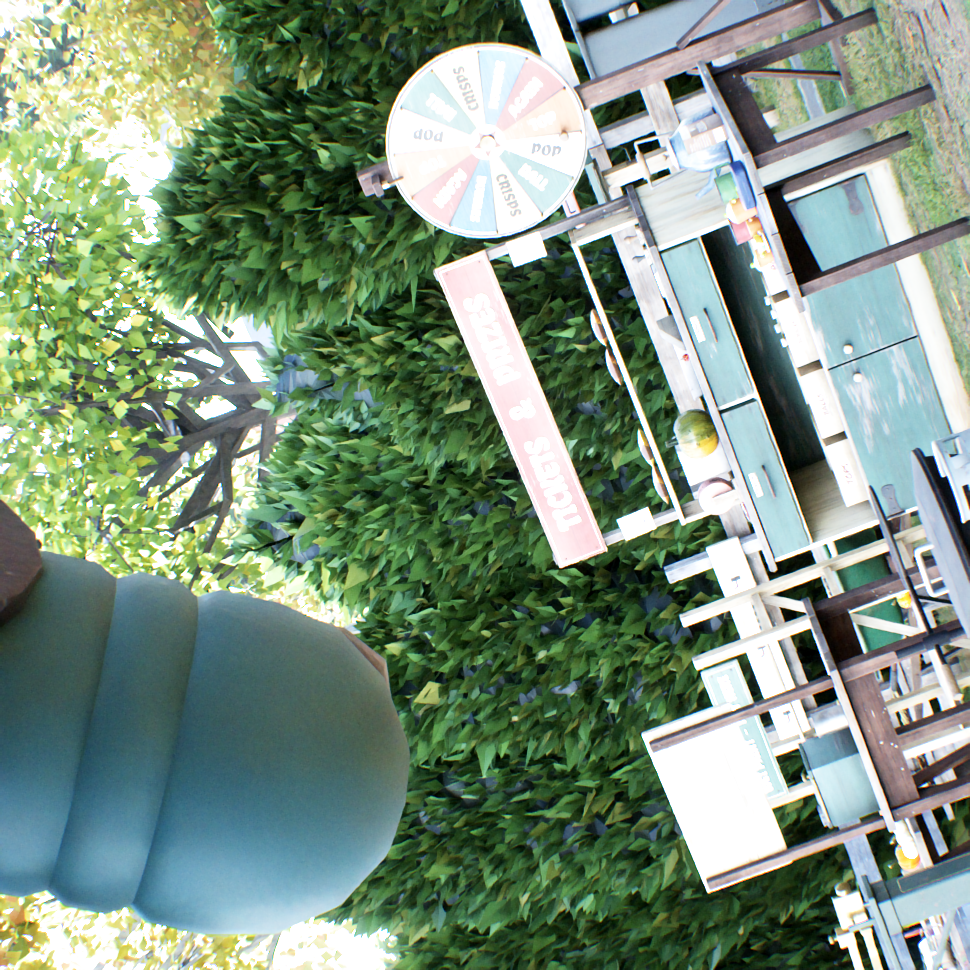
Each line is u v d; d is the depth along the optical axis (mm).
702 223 9492
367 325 16612
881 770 7915
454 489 17200
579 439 16665
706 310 9555
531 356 16161
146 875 109
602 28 10003
